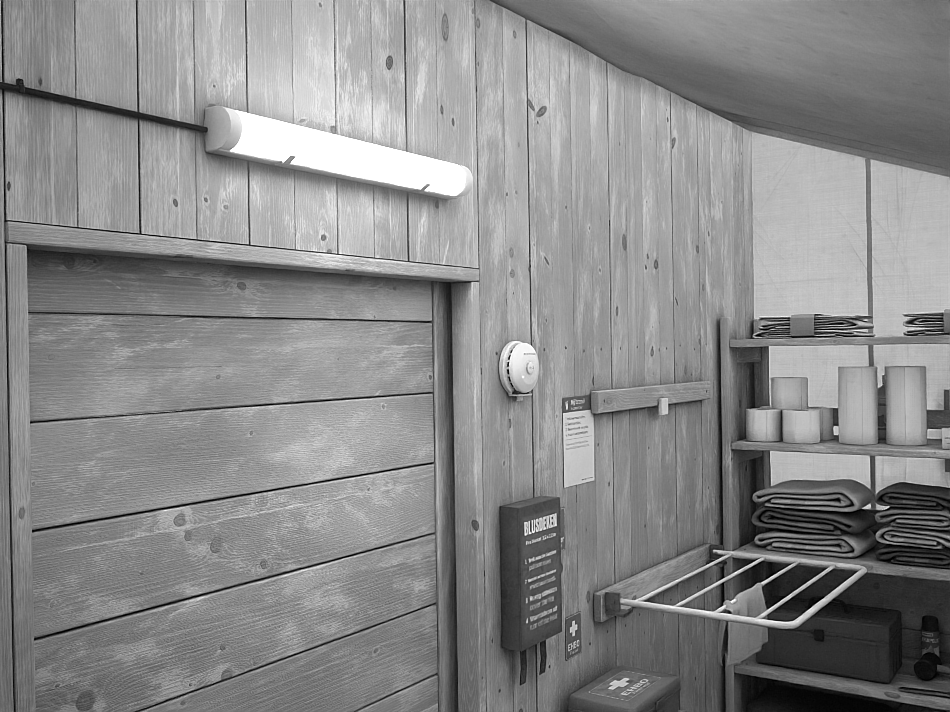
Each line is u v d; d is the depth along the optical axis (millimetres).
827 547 2945
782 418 3024
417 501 1963
